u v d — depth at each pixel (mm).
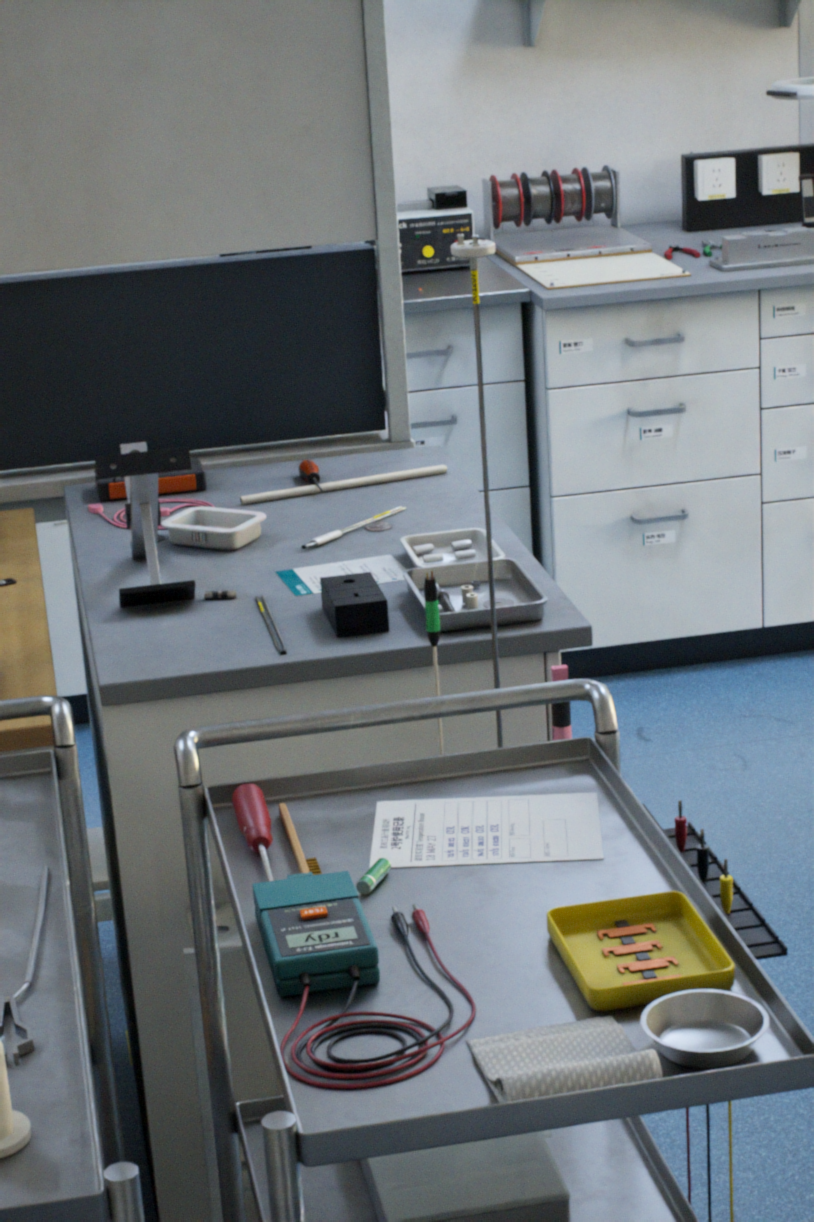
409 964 1866
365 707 2236
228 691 2494
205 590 2745
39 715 2377
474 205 5169
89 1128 1692
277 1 3140
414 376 4626
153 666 2500
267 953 1878
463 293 4579
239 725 2214
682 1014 1744
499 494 4739
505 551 2821
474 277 2312
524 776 2223
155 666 2499
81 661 4679
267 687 2501
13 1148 1662
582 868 2019
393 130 5081
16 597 2862
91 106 3136
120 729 2484
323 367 3338
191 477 3157
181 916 2566
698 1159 3093
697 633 4812
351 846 2093
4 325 3231
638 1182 2164
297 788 2209
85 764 4580
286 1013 1800
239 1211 2320
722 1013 1741
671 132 5202
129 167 3171
